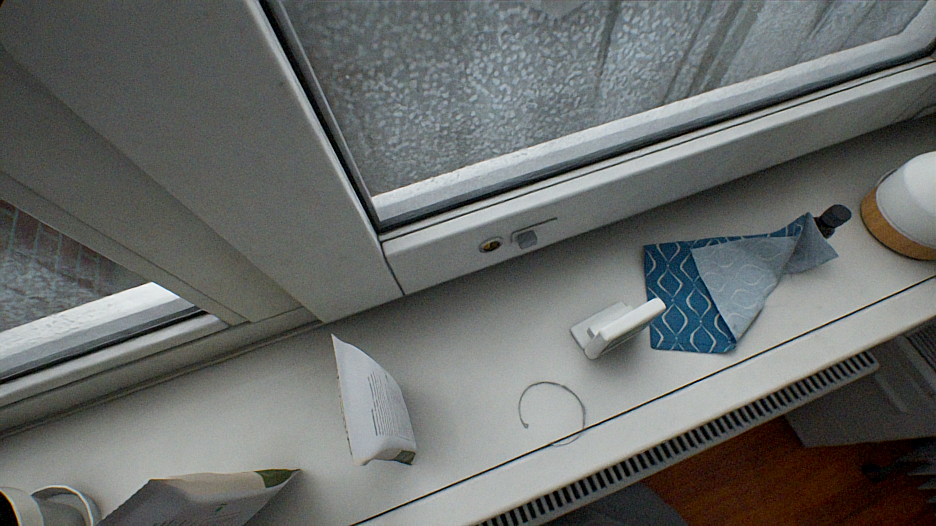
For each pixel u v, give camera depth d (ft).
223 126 0.633
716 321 1.394
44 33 0.450
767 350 1.363
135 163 0.634
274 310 1.288
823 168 1.695
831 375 2.118
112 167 0.688
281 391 1.352
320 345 1.422
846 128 1.533
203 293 1.105
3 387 1.178
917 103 1.578
